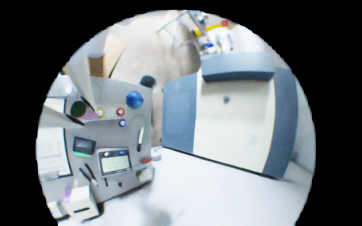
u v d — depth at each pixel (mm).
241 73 447
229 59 437
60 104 113
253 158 635
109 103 270
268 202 306
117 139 341
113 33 335
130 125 377
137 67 851
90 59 164
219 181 601
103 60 218
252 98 532
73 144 186
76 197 167
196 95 904
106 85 232
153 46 843
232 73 493
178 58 1333
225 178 637
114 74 675
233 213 312
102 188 307
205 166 864
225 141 806
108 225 215
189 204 400
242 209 322
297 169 580
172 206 385
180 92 1038
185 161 977
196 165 883
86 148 221
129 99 322
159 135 1536
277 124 428
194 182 597
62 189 148
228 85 643
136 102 355
